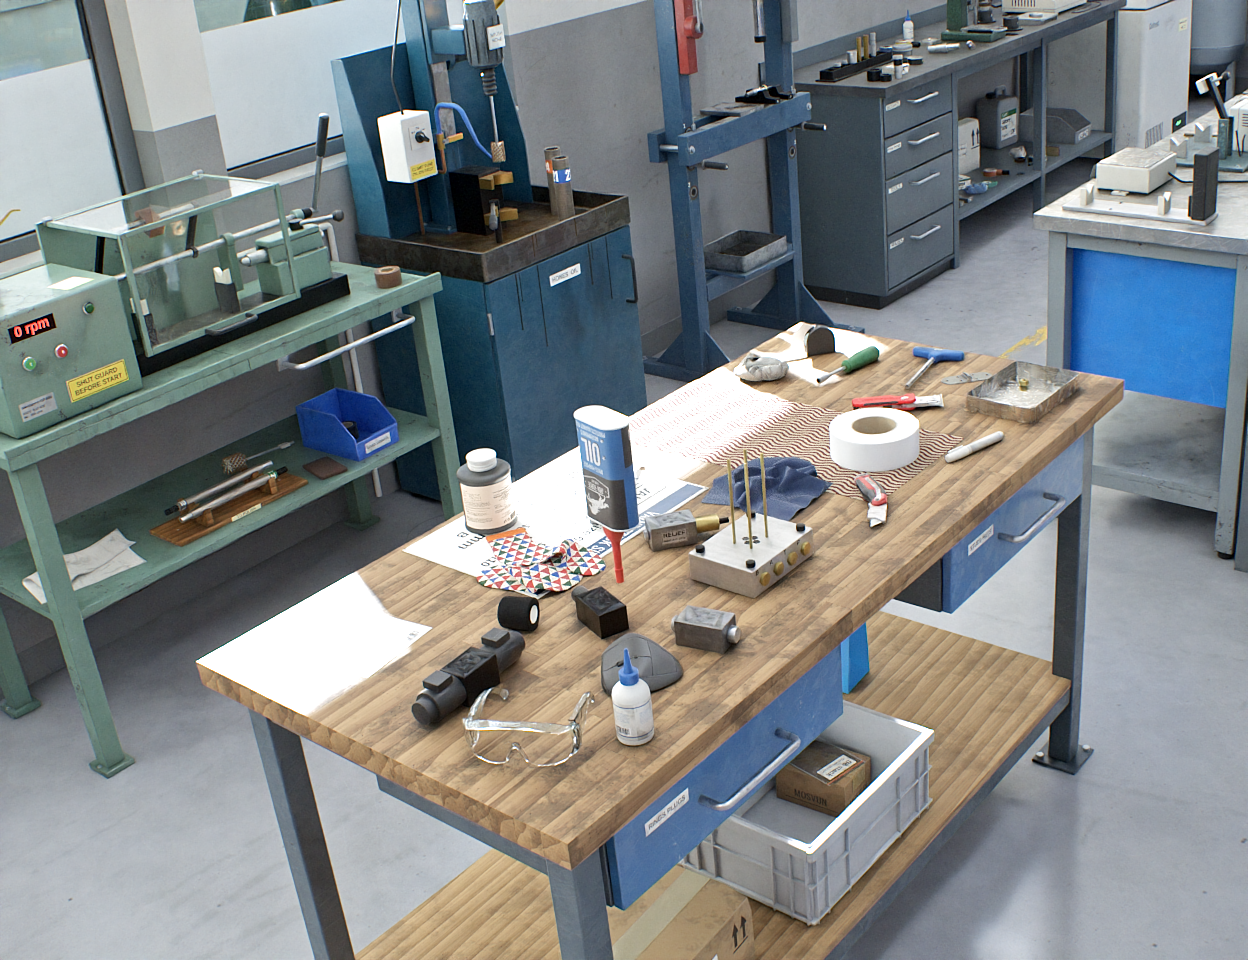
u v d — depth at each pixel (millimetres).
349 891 2957
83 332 3188
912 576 2233
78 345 3185
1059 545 2896
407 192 4401
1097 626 3579
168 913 2939
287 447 4014
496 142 4214
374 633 2172
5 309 3082
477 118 4556
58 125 3679
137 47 3669
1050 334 3881
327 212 4256
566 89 4917
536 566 2273
